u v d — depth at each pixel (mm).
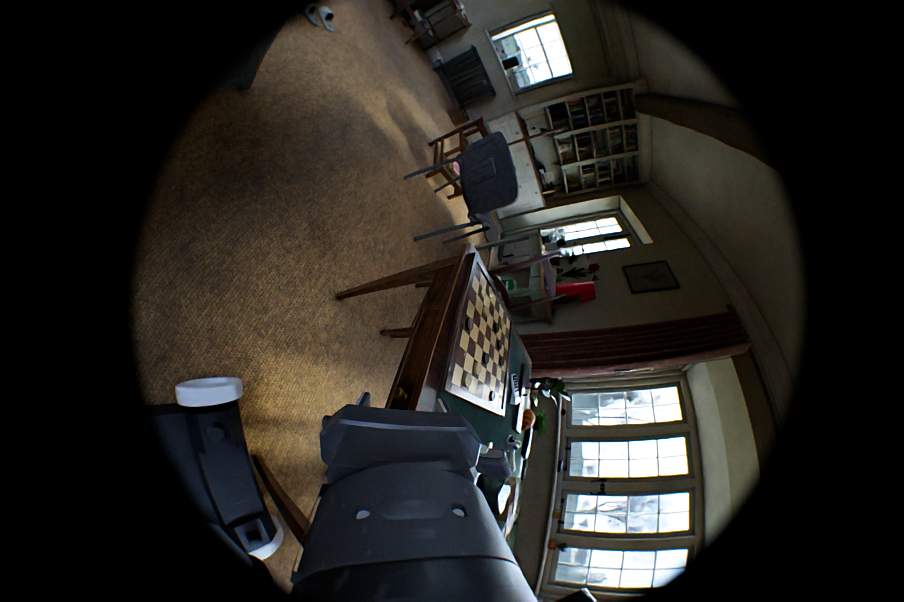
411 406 317
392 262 1255
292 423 617
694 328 1107
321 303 824
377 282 740
